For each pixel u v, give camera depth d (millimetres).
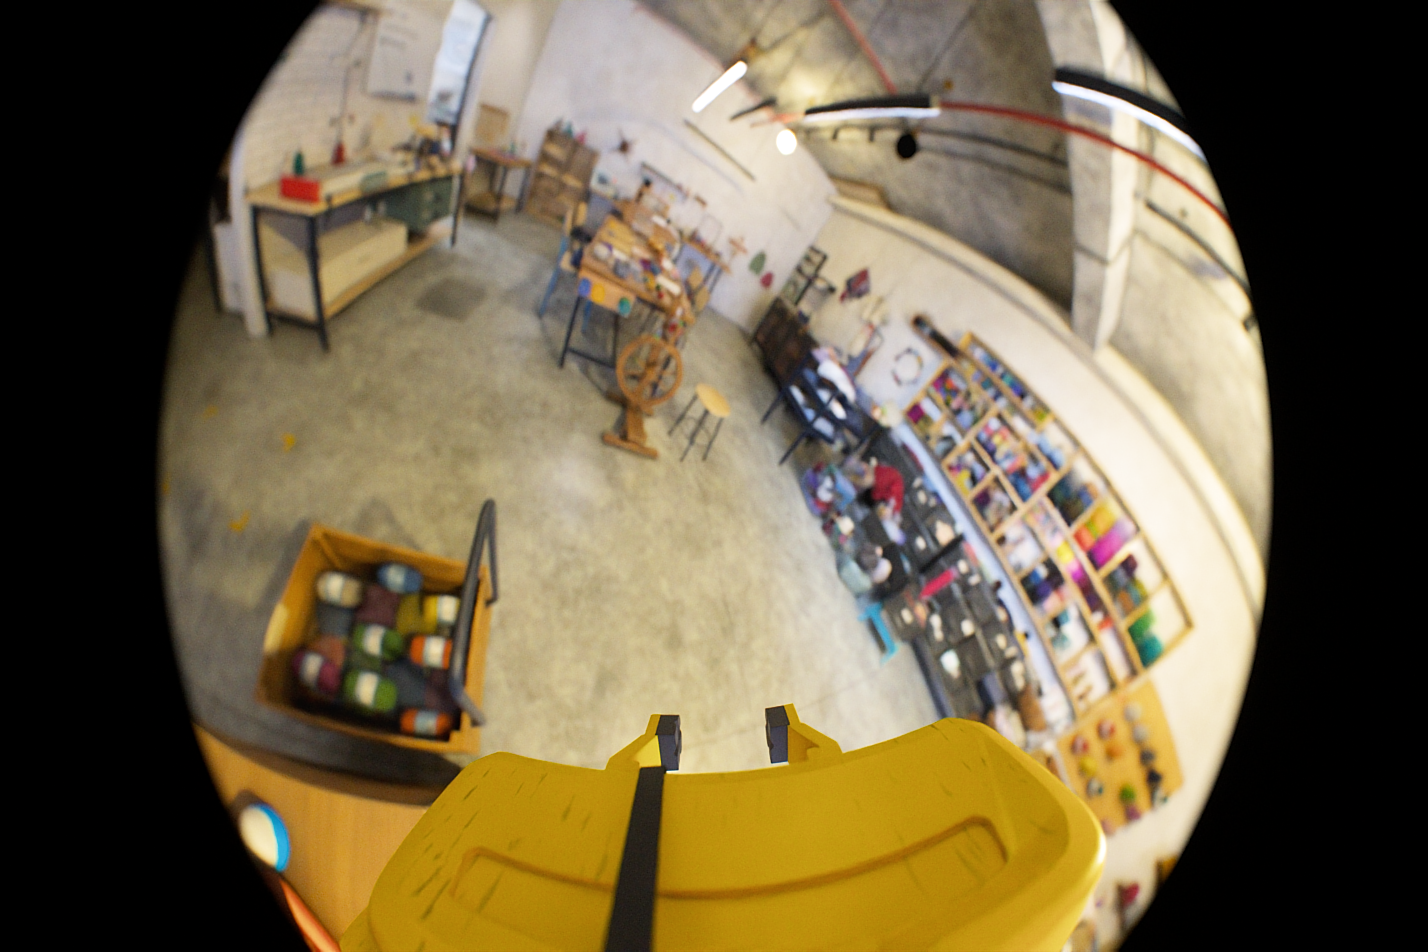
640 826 56
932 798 53
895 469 3016
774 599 1962
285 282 543
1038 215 1367
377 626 475
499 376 1634
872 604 2722
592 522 1496
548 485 1452
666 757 111
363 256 981
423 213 1348
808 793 68
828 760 79
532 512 1312
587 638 1146
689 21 2310
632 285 1789
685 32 2602
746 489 2564
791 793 69
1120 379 1199
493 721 760
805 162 4307
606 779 77
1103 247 775
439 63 1807
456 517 1053
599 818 62
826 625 2115
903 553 2692
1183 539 733
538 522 1305
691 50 2832
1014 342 2265
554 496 1439
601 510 1574
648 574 1520
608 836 57
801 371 3169
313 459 672
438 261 1837
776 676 1584
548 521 1341
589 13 2140
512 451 1419
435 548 930
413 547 868
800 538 2622
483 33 1305
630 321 3247
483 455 1293
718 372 3853
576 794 69
